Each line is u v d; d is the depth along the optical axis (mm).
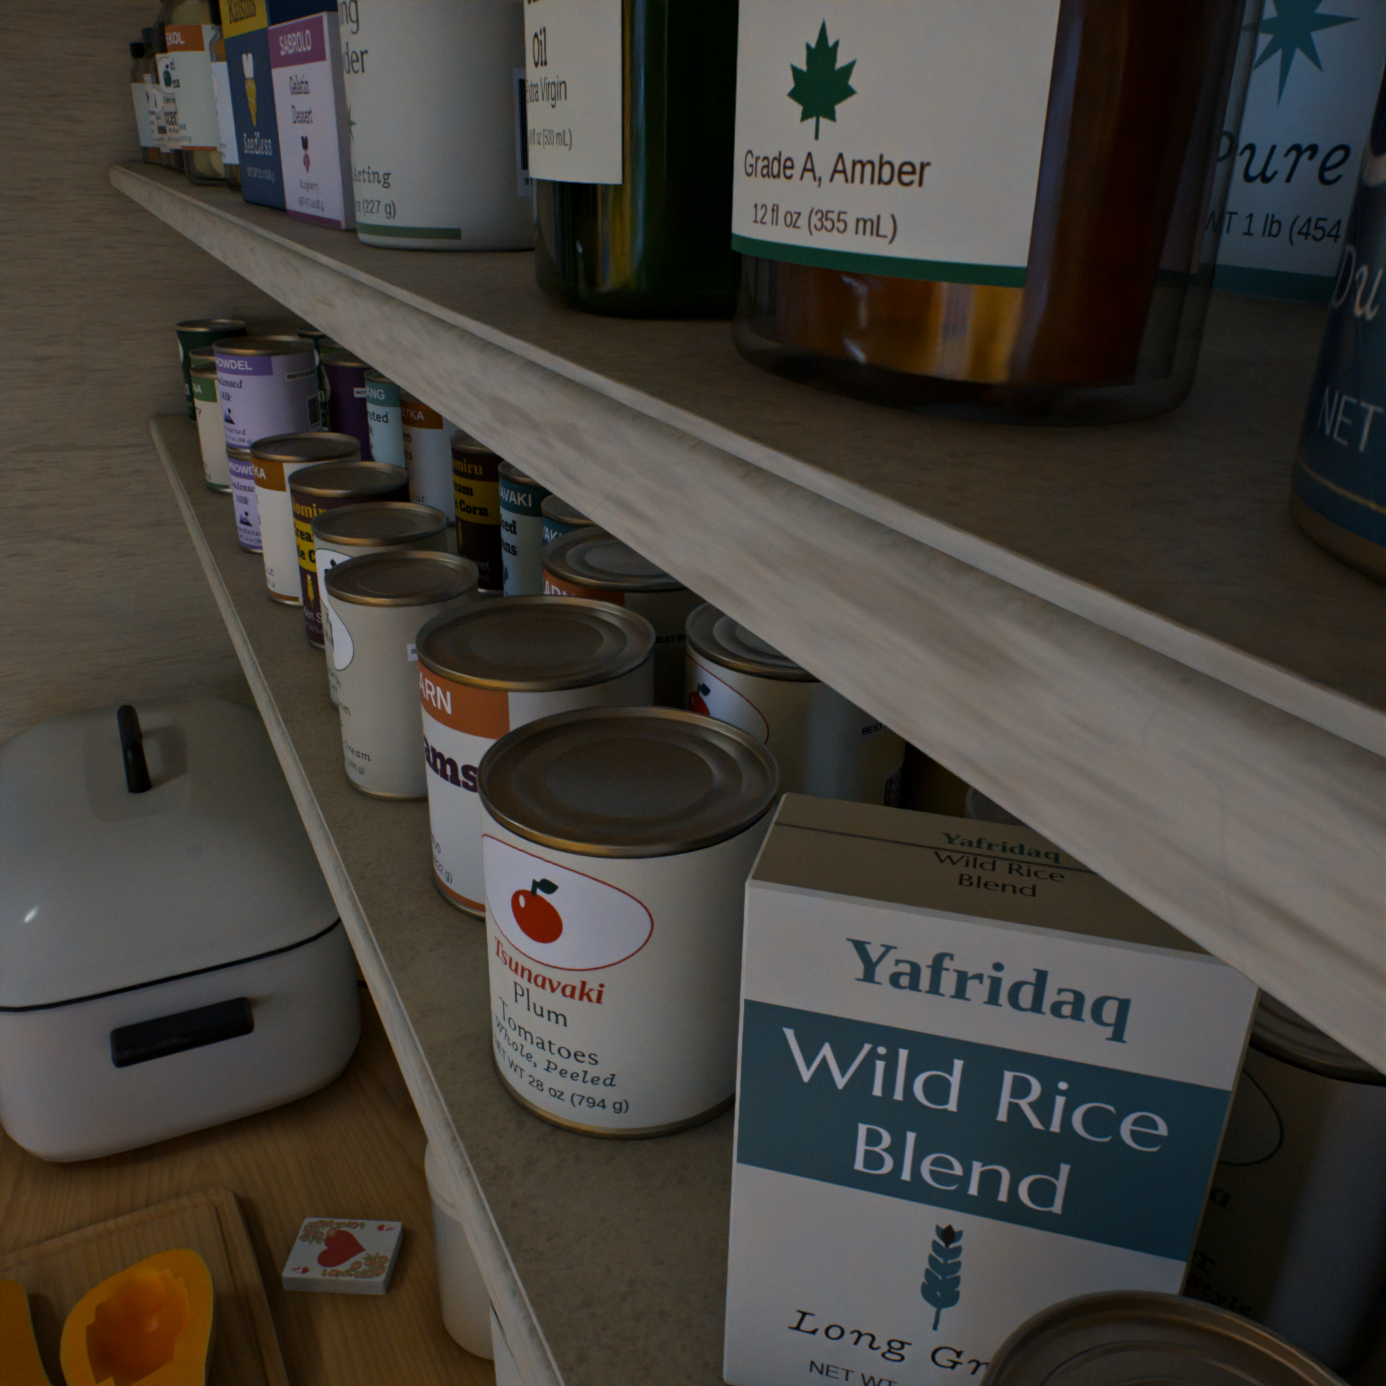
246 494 981
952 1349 311
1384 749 83
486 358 237
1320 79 294
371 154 395
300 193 518
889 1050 279
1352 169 291
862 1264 307
